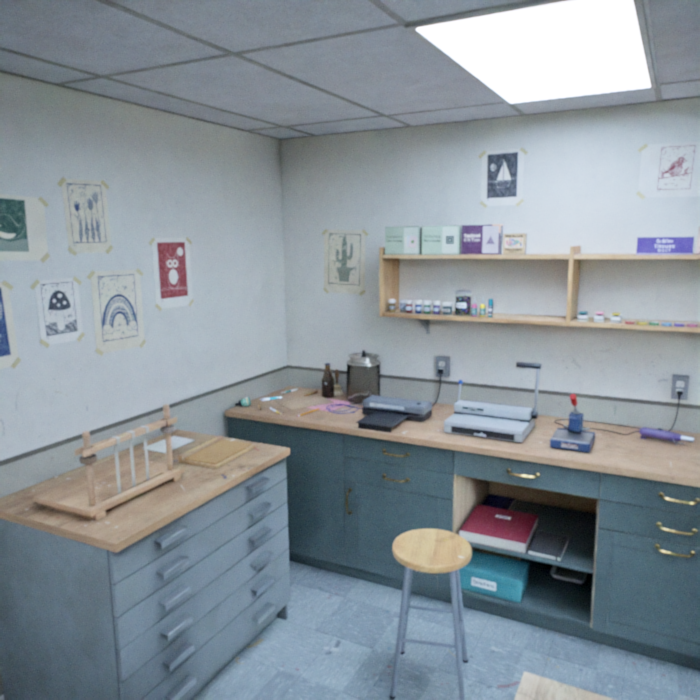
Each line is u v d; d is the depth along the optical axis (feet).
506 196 10.764
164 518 7.178
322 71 7.540
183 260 10.397
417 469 10.029
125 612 6.869
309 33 6.148
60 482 8.242
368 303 12.326
